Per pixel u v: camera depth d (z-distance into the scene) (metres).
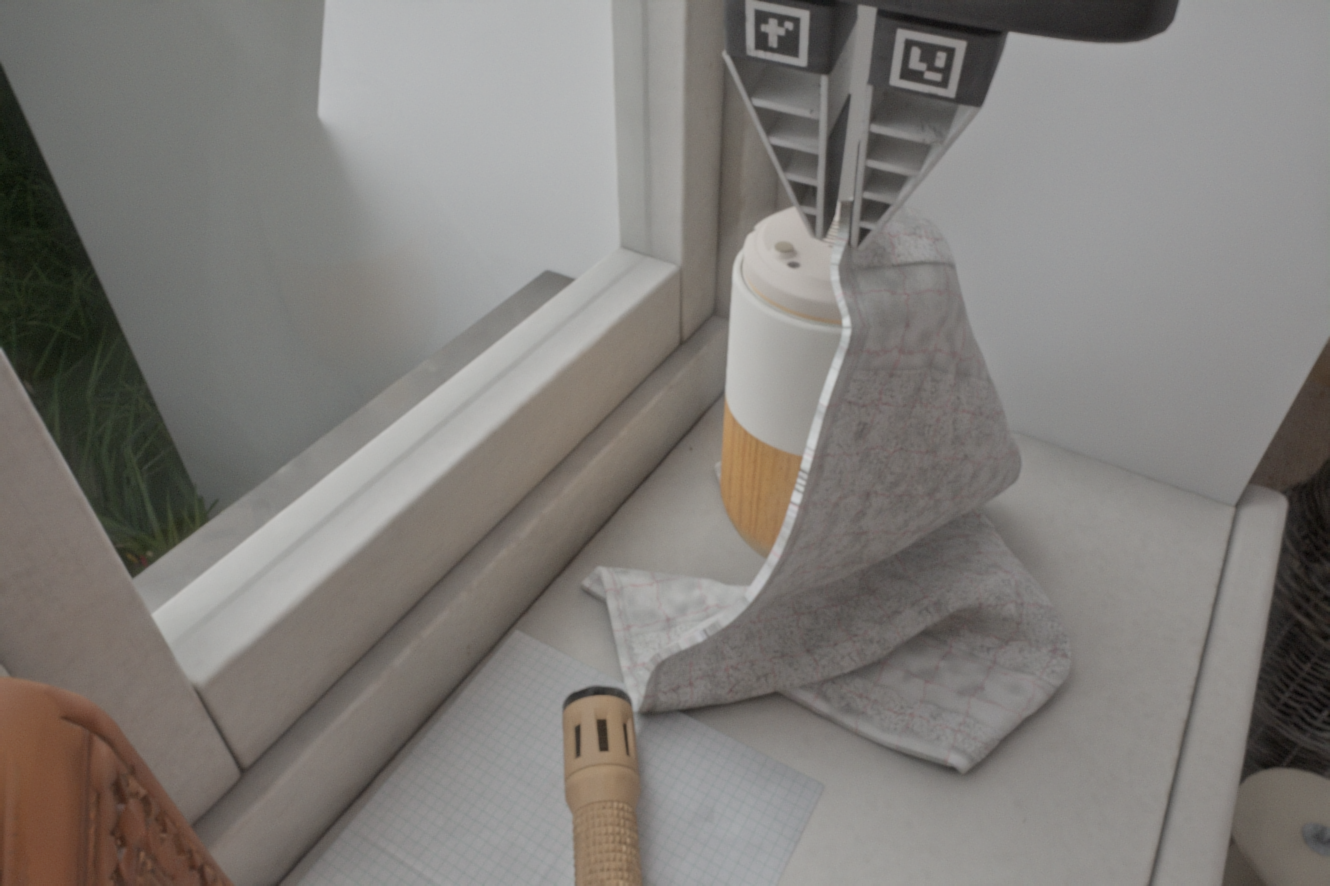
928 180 0.534
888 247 0.347
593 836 0.374
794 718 0.445
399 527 0.400
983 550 0.491
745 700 0.452
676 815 0.409
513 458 0.458
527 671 0.464
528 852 0.397
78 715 0.162
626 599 0.481
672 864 0.393
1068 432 0.578
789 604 0.473
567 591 0.502
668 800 0.414
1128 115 0.461
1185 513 0.543
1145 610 0.491
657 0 0.456
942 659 0.458
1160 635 0.479
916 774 0.423
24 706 0.155
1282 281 0.467
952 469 0.416
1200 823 0.406
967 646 0.464
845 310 0.338
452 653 0.445
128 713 0.308
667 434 0.573
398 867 0.393
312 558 0.378
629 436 0.529
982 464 0.429
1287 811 0.731
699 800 0.414
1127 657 0.469
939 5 0.232
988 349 0.575
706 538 0.530
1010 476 0.469
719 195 0.551
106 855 0.154
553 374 0.467
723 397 0.623
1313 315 0.468
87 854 0.149
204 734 0.341
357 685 0.400
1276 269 0.465
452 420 0.441
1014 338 0.561
